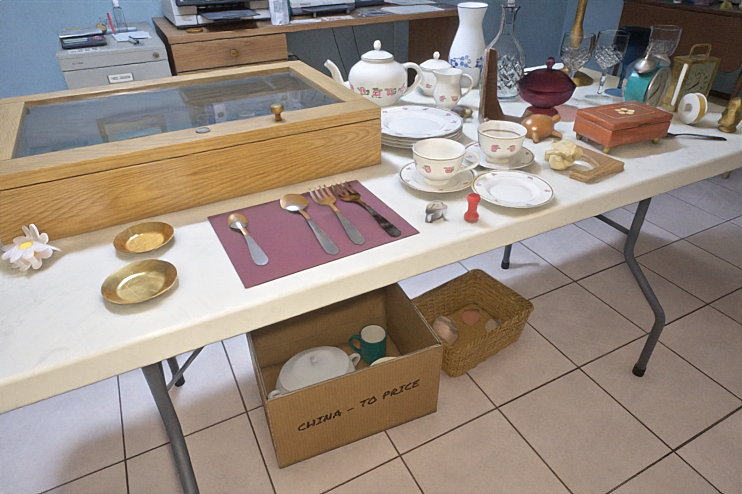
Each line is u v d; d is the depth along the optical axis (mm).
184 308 566
